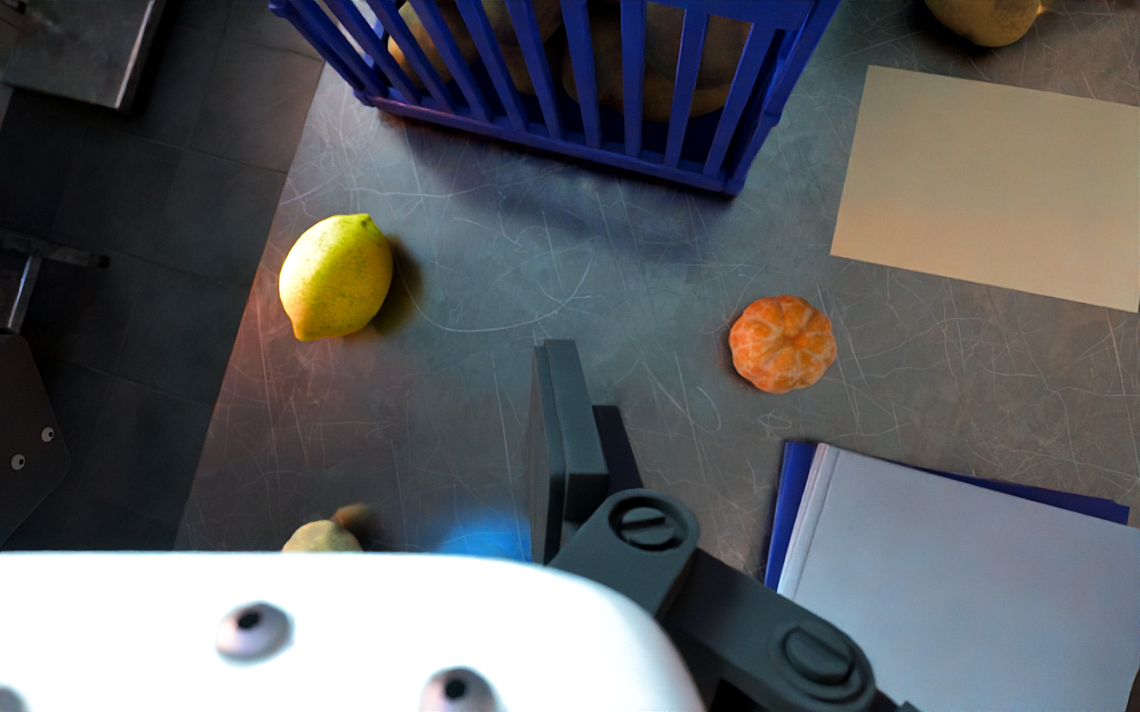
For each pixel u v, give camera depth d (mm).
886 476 401
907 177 445
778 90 293
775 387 405
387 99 462
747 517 444
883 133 449
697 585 71
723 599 70
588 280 469
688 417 454
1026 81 439
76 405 1516
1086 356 423
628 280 465
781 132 458
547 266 474
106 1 1468
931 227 441
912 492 399
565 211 474
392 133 496
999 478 425
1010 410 427
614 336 464
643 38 287
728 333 454
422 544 472
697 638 65
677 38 319
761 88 408
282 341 496
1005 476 425
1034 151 435
